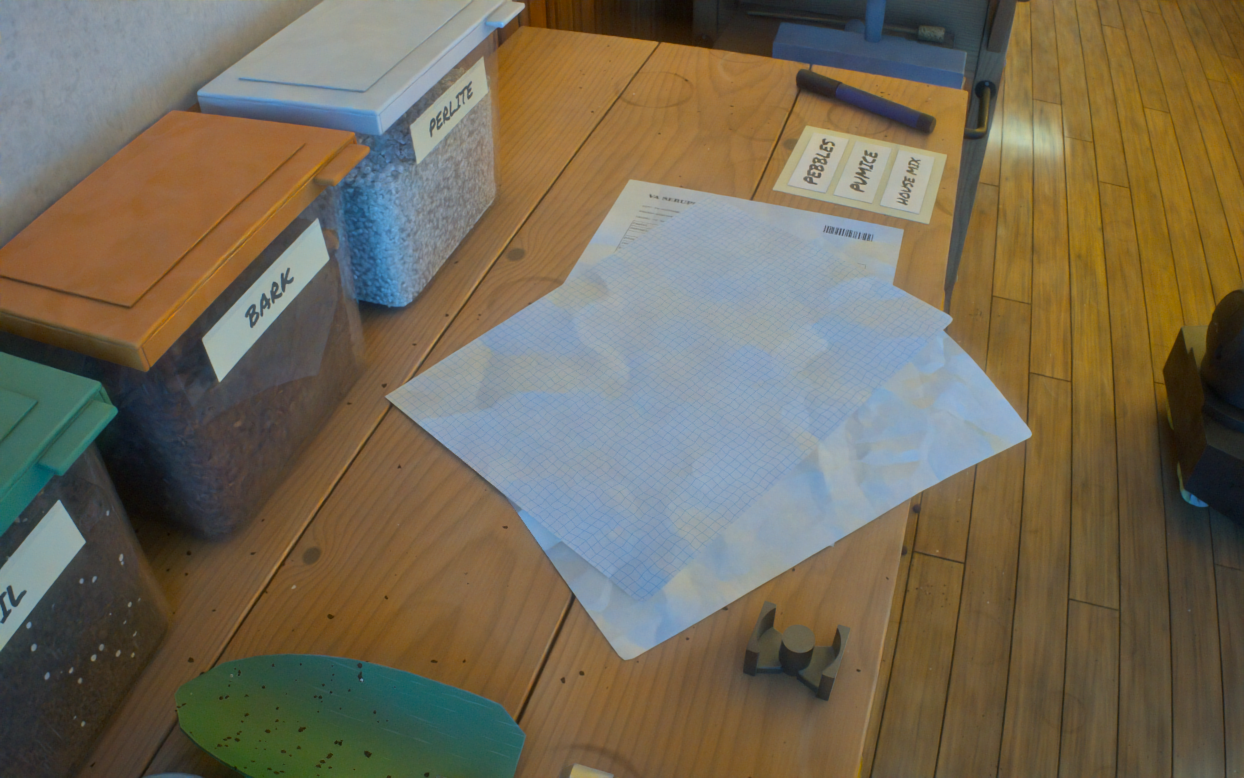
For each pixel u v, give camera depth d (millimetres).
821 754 410
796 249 674
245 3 624
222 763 372
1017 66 2729
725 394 571
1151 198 2212
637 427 552
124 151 494
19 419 344
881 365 586
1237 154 2392
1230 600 1384
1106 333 1845
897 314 622
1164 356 1796
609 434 548
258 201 450
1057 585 1422
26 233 440
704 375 582
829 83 835
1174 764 1198
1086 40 2898
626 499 515
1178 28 3032
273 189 457
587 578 480
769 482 521
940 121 814
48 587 356
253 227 435
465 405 568
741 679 439
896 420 554
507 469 531
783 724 422
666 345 602
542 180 746
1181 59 2835
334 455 542
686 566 484
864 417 556
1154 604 1388
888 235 688
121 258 418
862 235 688
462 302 639
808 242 680
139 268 411
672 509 509
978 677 1315
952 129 804
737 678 439
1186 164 2339
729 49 1348
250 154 480
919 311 624
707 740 417
